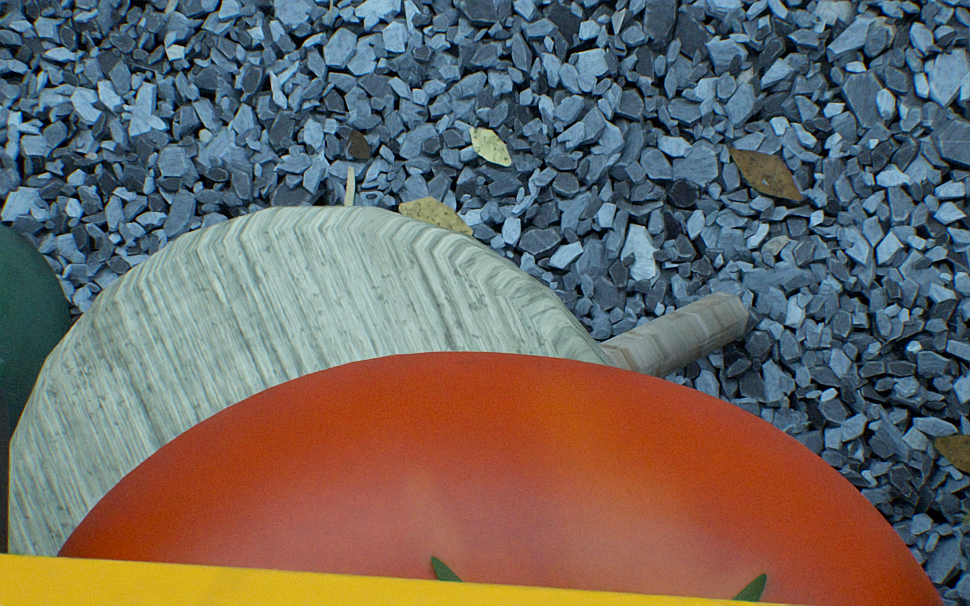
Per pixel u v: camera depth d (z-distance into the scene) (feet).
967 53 3.937
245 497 0.354
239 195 4.279
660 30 4.061
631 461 0.362
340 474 0.353
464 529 0.346
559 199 4.148
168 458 0.382
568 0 4.124
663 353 3.425
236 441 0.370
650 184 4.089
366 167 4.234
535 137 4.126
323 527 0.346
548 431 0.363
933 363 3.941
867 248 3.965
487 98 4.163
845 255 3.992
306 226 2.661
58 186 4.378
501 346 2.597
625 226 4.095
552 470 0.356
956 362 3.960
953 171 3.947
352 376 0.383
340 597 0.167
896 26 4.002
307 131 4.239
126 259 4.354
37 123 4.401
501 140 4.147
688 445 0.370
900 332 3.953
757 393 4.028
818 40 3.984
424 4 4.210
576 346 2.590
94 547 0.370
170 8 4.310
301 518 0.347
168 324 2.706
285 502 0.350
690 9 4.053
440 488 0.350
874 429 3.982
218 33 4.296
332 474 0.353
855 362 4.021
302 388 0.384
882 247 3.968
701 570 0.351
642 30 4.081
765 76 4.014
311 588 0.168
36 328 4.151
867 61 4.039
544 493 0.353
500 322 2.597
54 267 4.410
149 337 2.712
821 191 3.984
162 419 2.709
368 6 4.200
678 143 4.053
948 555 3.948
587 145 4.180
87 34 4.367
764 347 4.012
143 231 4.344
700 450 0.370
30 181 4.417
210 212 4.321
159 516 0.361
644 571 0.349
